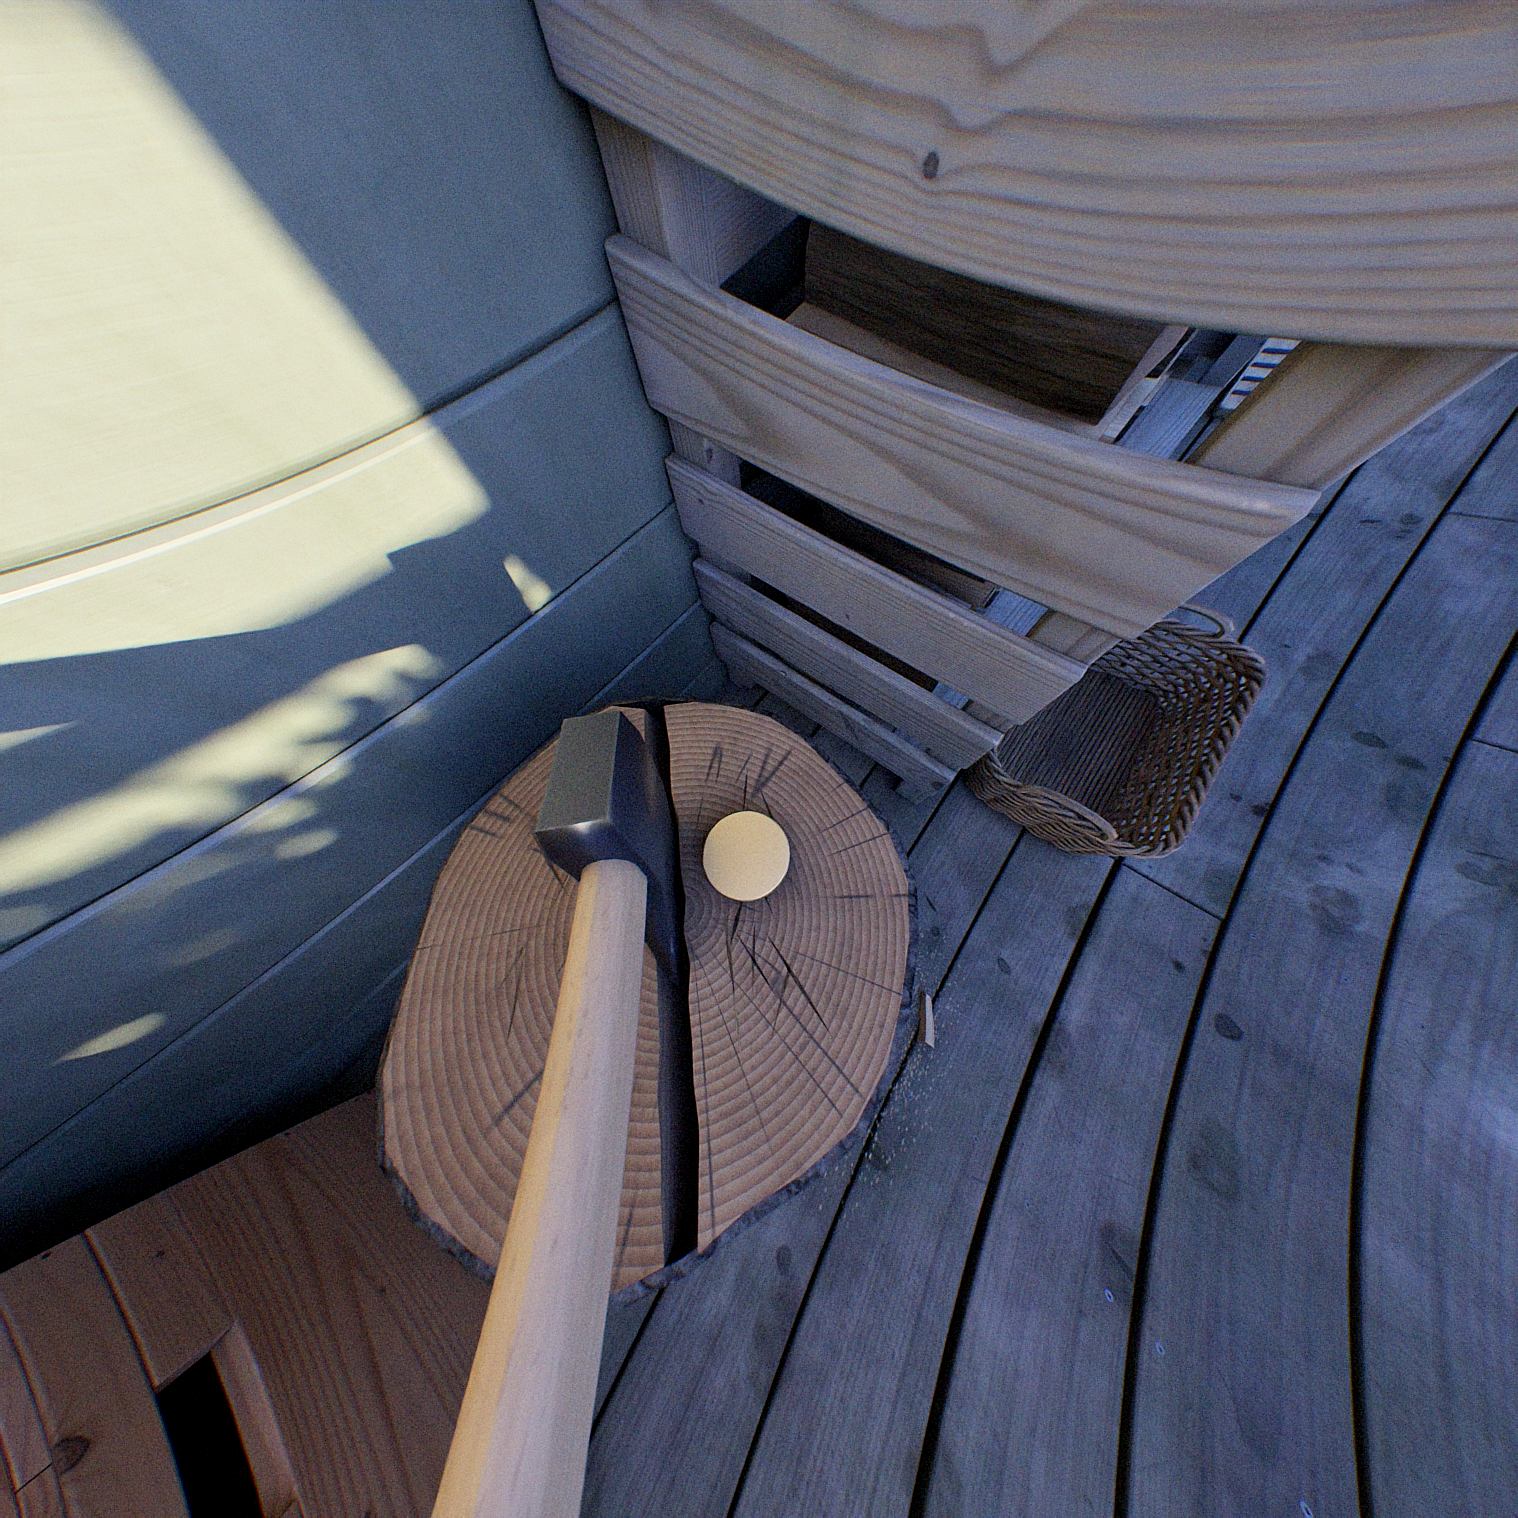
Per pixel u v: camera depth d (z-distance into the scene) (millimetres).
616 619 481
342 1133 505
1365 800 695
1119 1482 475
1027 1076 570
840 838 303
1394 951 622
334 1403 391
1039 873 654
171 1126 454
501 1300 120
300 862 373
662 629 557
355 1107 530
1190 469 209
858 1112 244
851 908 284
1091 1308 498
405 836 431
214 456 236
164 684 265
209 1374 488
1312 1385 492
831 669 502
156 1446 349
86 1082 377
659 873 220
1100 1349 490
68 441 215
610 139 275
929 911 634
